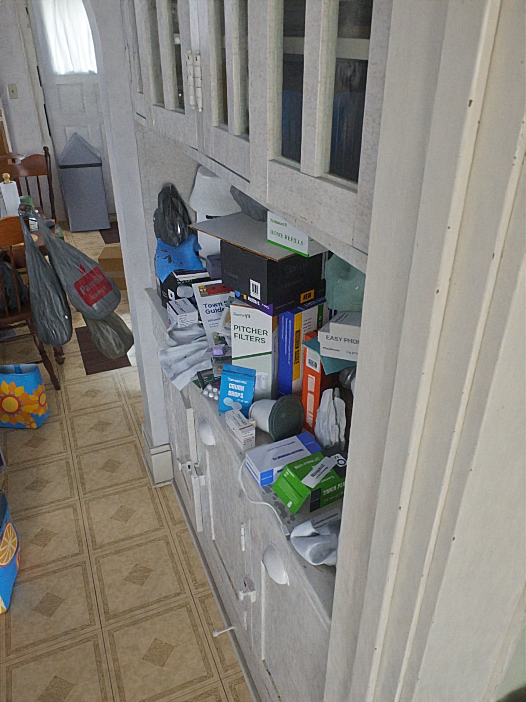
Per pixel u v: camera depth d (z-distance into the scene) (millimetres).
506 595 594
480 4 330
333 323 980
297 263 1112
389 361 523
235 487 1264
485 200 372
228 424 1215
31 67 4838
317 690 1054
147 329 1987
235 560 1556
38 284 2491
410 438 494
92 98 5153
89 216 5184
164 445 2253
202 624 1788
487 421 429
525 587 600
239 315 1184
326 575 905
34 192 5335
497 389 414
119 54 1550
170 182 1747
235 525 1432
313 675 1059
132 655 1700
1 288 2596
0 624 1790
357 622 719
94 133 5299
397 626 615
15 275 2607
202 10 909
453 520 488
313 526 992
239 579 1518
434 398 469
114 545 2063
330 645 833
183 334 1562
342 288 1002
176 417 1983
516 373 414
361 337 564
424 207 414
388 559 578
